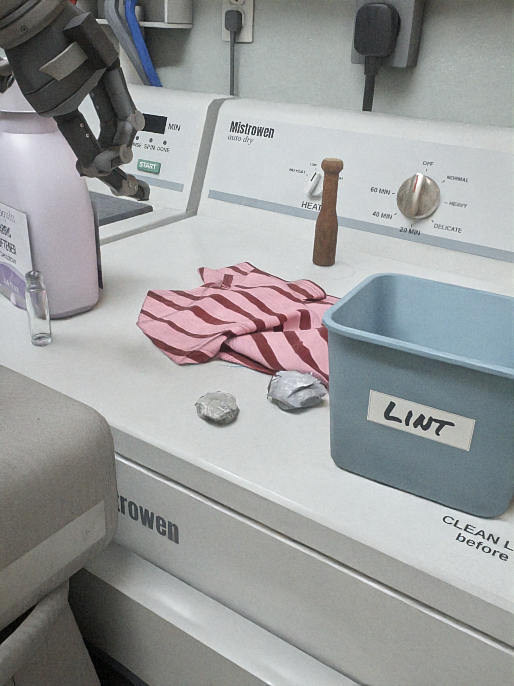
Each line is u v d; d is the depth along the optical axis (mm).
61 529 448
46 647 472
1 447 407
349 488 474
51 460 424
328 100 1182
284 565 481
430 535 433
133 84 1267
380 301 534
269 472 487
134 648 568
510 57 995
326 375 584
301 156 1006
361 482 480
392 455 461
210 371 621
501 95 1021
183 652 525
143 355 645
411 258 924
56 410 445
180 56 1324
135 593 543
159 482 530
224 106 1078
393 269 901
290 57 1193
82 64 434
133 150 1175
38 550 434
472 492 442
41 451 420
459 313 512
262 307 733
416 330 534
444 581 403
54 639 482
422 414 433
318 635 487
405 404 436
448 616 416
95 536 481
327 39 1143
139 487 548
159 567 574
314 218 998
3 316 712
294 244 983
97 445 456
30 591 440
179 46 1317
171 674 548
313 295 773
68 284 697
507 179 856
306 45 1169
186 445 513
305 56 1177
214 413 532
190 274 851
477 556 418
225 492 489
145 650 558
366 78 1056
